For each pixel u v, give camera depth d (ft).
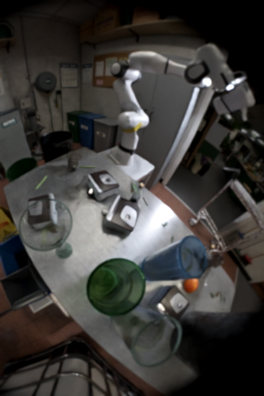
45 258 1.147
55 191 1.687
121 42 2.053
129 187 1.763
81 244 1.259
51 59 3.302
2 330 1.826
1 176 5.644
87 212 1.496
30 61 2.859
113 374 0.995
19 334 1.890
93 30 1.710
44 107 5.719
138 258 1.155
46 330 2.152
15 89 3.718
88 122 5.843
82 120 6.096
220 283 0.754
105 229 1.367
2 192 5.337
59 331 2.179
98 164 2.073
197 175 6.927
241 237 2.253
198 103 2.076
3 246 2.660
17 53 2.146
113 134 5.463
